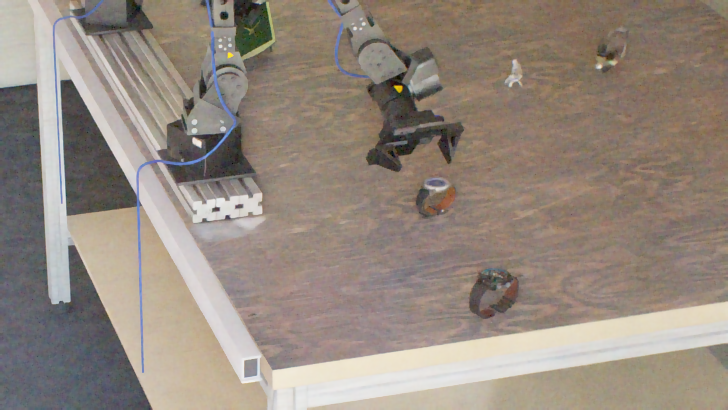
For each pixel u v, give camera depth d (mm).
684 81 3726
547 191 3324
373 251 3148
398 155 3306
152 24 4057
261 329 2936
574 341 2940
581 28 3979
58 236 4767
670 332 2990
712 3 4150
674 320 2968
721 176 3359
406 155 3464
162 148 3419
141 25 3926
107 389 4536
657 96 3667
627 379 4058
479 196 3314
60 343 4727
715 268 3070
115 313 4355
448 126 3279
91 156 5666
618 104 3639
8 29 6025
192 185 3302
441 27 4003
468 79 3760
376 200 3310
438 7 4103
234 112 3274
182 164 3299
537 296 3005
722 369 4084
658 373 4076
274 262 3123
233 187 3278
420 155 3463
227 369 4132
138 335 4267
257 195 3255
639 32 3952
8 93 6091
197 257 3150
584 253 3124
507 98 3675
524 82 3741
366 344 2890
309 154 3478
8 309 4881
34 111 5963
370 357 2863
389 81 3310
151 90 3648
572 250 3134
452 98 3682
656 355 4140
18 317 4844
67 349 4701
